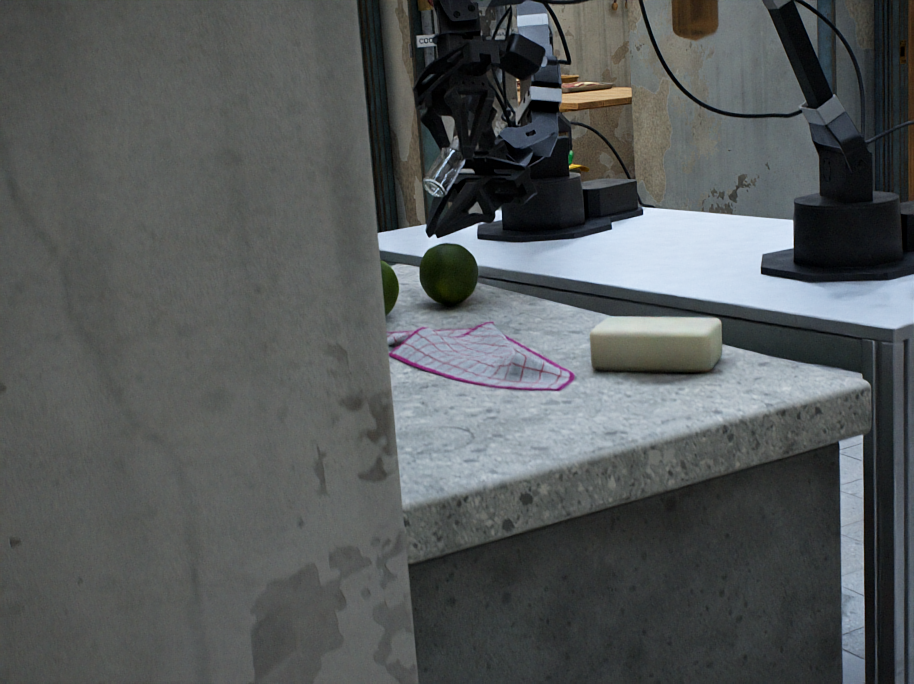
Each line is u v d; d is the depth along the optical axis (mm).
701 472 1131
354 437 695
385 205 3763
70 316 614
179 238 633
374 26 3661
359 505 703
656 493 1115
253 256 652
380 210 3765
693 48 4834
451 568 1038
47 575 629
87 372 622
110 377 628
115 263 620
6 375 605
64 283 611
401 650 730
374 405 697
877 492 1429
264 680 692
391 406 702
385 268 1587
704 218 2129
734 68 4668
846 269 1620
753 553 1188
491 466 1062
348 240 675
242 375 659
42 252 604
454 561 1038
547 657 1096
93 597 641
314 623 701
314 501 690
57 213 604
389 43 3656
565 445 1098
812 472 1207
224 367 654
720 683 1195
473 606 1053
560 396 1237
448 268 1628
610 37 9164
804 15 4341
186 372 645
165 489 650
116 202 616
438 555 1021
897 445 1397
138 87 613
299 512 686
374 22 3660
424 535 1009
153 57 614
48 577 629
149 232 626
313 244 666
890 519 1418
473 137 1520
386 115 3727
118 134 612
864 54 4311
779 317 1482
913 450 1416
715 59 4743
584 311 1573
